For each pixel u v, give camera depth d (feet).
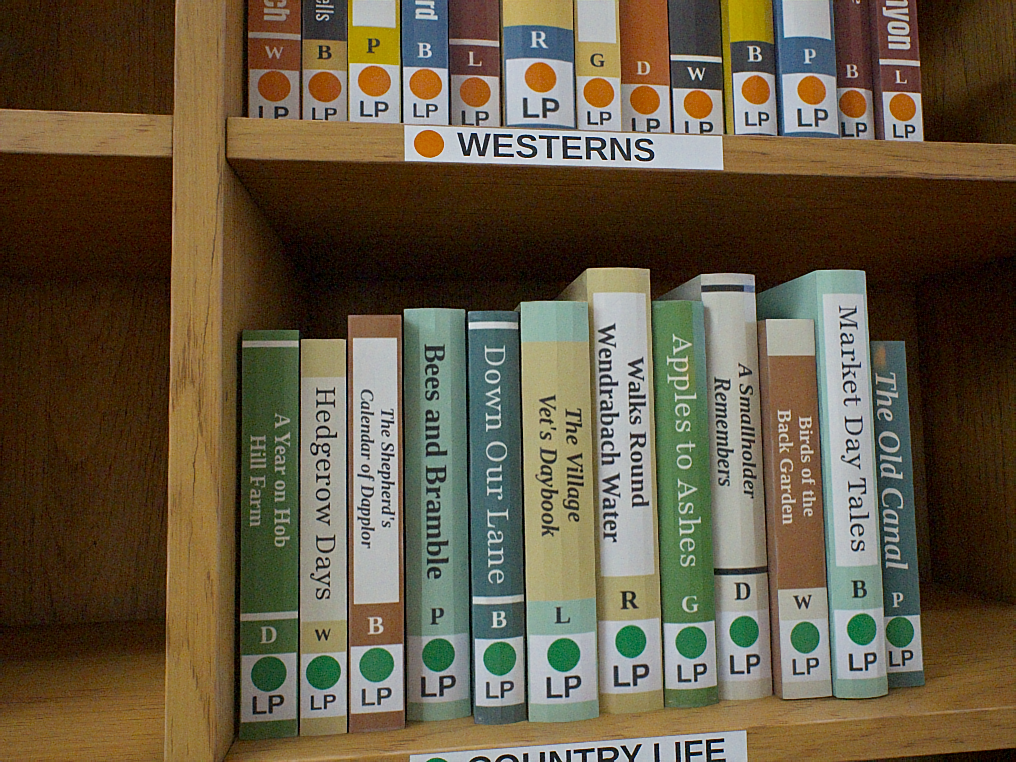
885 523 1.386
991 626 1.769
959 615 1.875
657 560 1.311
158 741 1.192
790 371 1.362
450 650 1.271
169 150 1.161
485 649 1.245
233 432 1.210
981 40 2.070
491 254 1.842
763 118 1.372
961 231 1.701
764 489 1.378
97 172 1.220
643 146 1.261
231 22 1.222
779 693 1.328
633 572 1.294
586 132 1.250
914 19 1.454
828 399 1.356
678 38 1.405
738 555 1.346
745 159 1.285
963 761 2.163
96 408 2.014
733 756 1.203
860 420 1.355
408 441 1.295
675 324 1.345
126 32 2.098
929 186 1.371
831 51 1.398
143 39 2.103
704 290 1.385
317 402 1.244
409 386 1.302
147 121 1.160
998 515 2.025
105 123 1.151
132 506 2.007
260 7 1.309
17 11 2.065
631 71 1.385
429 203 1.419
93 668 1.574
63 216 1.460
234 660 1.203
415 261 1.903
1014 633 1.708
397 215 1.494
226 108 1.184
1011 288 1.975
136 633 1.846
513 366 1.290
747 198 1.424
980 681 1.398
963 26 2.137
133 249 1.728
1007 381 1.991
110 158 1.159
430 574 1.275
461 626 1.281
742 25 1.382
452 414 1.303
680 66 1.402
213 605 1.110
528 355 1.288
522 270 2.035
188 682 1.097
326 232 1.611
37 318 2.011
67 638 1.812
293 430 1.237
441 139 1.217
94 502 1.995
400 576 1.242
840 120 1.431
